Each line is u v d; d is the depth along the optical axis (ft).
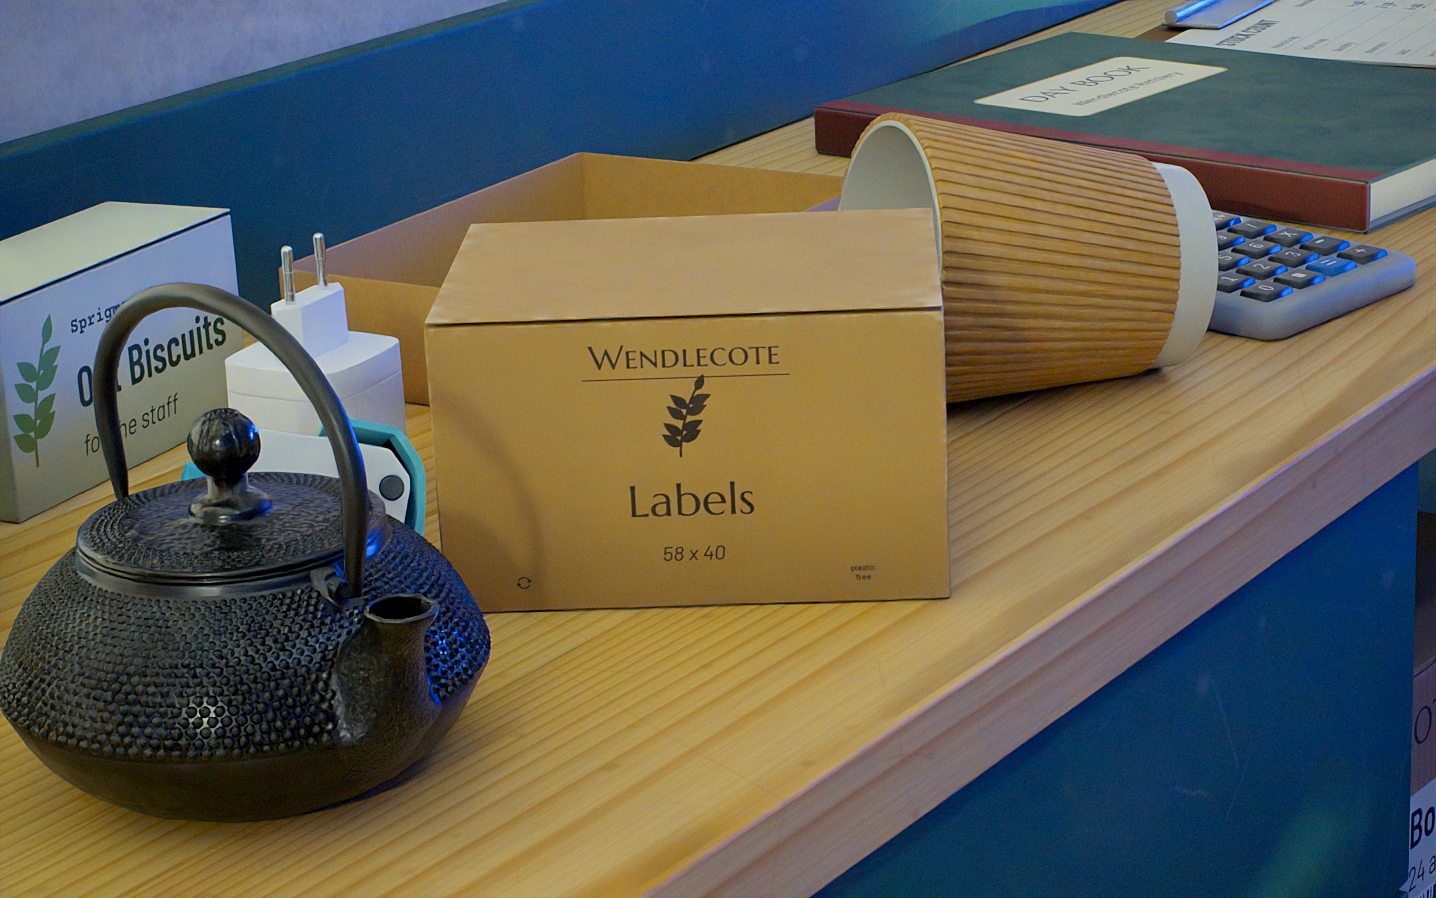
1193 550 3.260
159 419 3.630
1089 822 3.225
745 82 5.006
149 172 3.948
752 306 3.019
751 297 3.050
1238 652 3.470
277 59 4.192
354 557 2.582
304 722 2.571
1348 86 4.868
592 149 4.699
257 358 3.413
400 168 4.343
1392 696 3.867
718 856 2.591
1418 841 4.959
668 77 4.832
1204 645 3.394
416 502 3.081
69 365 3.477
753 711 2.850
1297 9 5.781
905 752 2.823
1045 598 3.082
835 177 4.149
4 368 3.381
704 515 3.069
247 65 4.146
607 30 4.688
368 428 3.056
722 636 3.026
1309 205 4.360
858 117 4.853
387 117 4.306
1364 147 4.481
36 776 2.785
